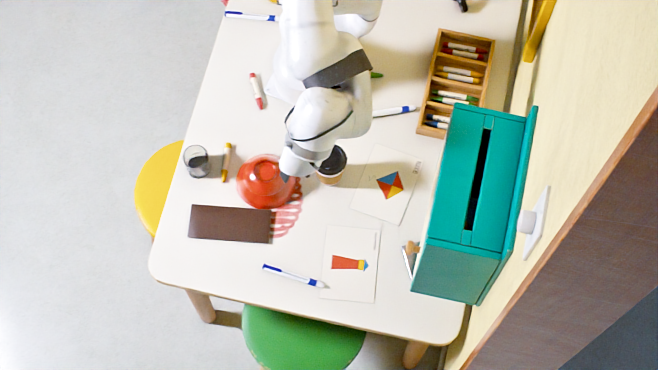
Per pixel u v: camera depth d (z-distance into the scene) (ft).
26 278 8.356
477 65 7.043
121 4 9.274
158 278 6.580
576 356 8.160
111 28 9.185
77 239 8.480
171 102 8.926
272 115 6.987
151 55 9.088
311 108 5.160
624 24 3.251
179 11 9.248
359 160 6.876
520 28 7.612
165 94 8.953
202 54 9.093
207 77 7.085
